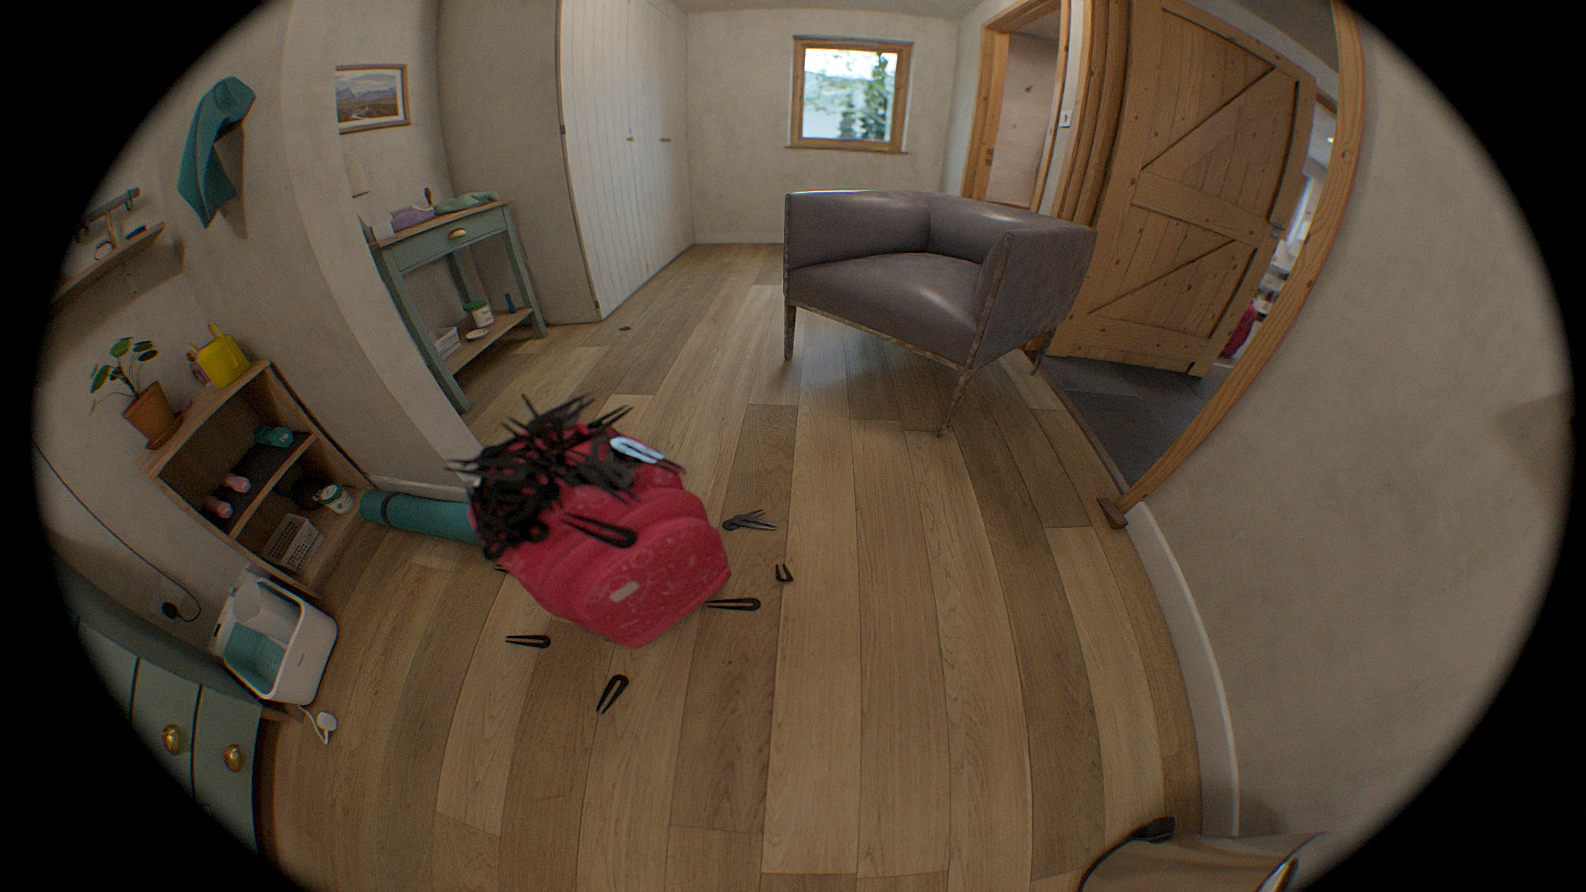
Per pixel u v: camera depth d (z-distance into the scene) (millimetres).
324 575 670
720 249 2939
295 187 269
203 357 350
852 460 1151
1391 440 273
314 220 342
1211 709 462
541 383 1429
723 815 430
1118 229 1194
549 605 573
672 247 2625
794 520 982
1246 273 1185
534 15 633
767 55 1856
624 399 1352
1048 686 629
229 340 410
